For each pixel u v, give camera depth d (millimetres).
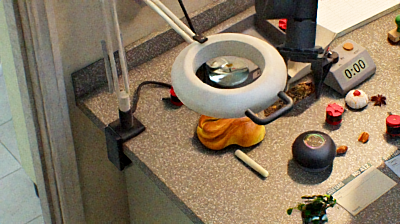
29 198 3553
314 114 2545
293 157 2457
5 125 3778
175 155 2471
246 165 2445
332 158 2410
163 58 2688
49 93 2550
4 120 3794
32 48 2463
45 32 2447
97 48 2585
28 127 2717
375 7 2769
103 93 2611
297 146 2414
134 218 2951
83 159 2763
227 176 2424
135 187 2849
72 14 2481
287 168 2435
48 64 2504
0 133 3753
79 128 2694
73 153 2707
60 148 2675
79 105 2617
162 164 2453
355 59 2598
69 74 2575
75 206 2824
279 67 2019
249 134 2463
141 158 2467
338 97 2581
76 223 2863
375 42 2706
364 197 2371
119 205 2948
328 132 2506
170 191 2407
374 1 2785
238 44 2066
